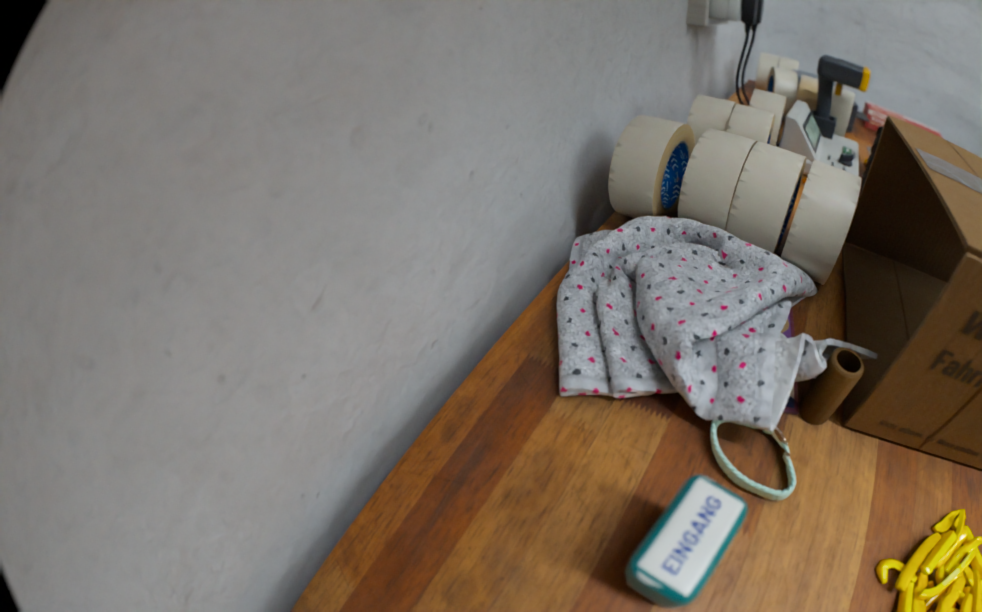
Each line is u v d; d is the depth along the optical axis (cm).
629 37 42.1
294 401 20.0
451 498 24.6
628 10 38.9
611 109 45.7
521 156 33.5
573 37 32.2
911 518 22.0
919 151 23.9
